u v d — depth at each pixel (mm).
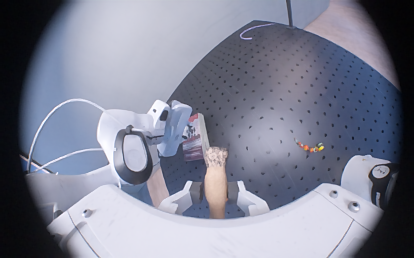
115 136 111
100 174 88
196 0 233
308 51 163
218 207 56
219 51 506
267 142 263
